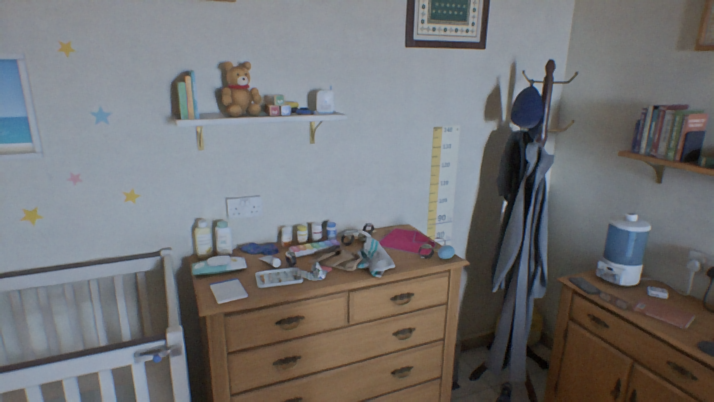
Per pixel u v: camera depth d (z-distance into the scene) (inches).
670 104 77.02
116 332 77.50
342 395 75.63
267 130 78.37
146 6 66.33
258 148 78.60
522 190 86.67
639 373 73.99
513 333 91.07
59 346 74.42
